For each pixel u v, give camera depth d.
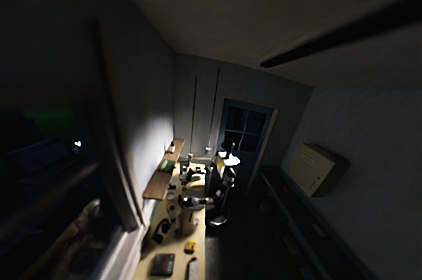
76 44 0.295
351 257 0.960
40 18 0.215
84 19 0.304
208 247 1.632
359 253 0.911
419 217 0.646
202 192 1.521
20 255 0.858
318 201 1.362
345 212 1.063
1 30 0.169
